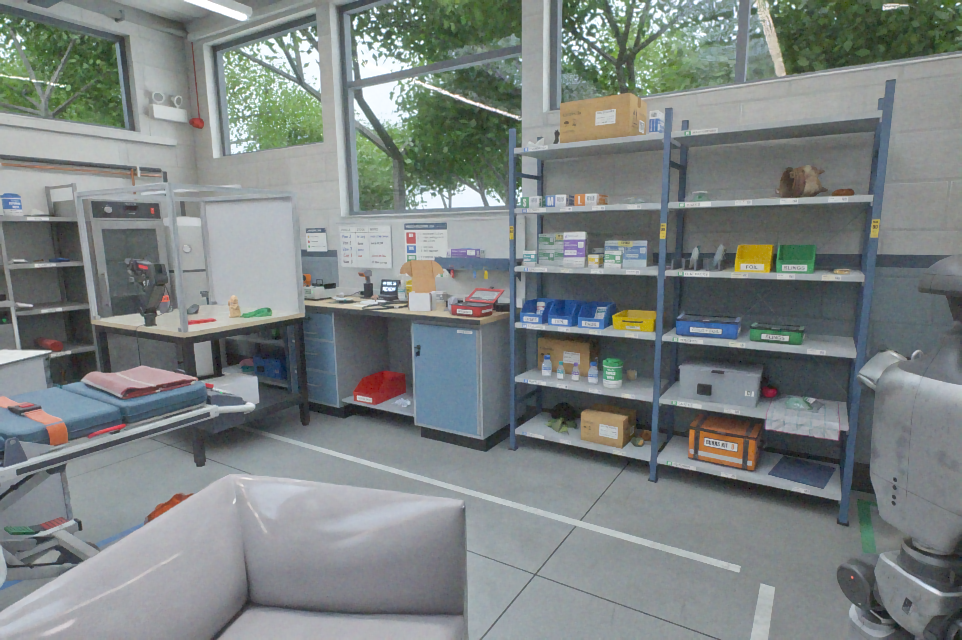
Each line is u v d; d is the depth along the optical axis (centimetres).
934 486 88.4
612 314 317.8
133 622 104.6
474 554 233.6
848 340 266.0
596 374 312.9
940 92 244.8
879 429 97.9
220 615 121.5
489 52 369.5
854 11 627.7
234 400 224.5
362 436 371.1
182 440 368.1
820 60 641.8
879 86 255.8
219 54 522.2
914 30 668.5
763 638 183.5
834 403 277.2
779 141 280.3
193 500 134.0
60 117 2881.8
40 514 234.6
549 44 345.5
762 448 276.9
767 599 202.8
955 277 84.3
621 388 308.7
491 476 307.8
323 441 363.0
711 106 294.5
